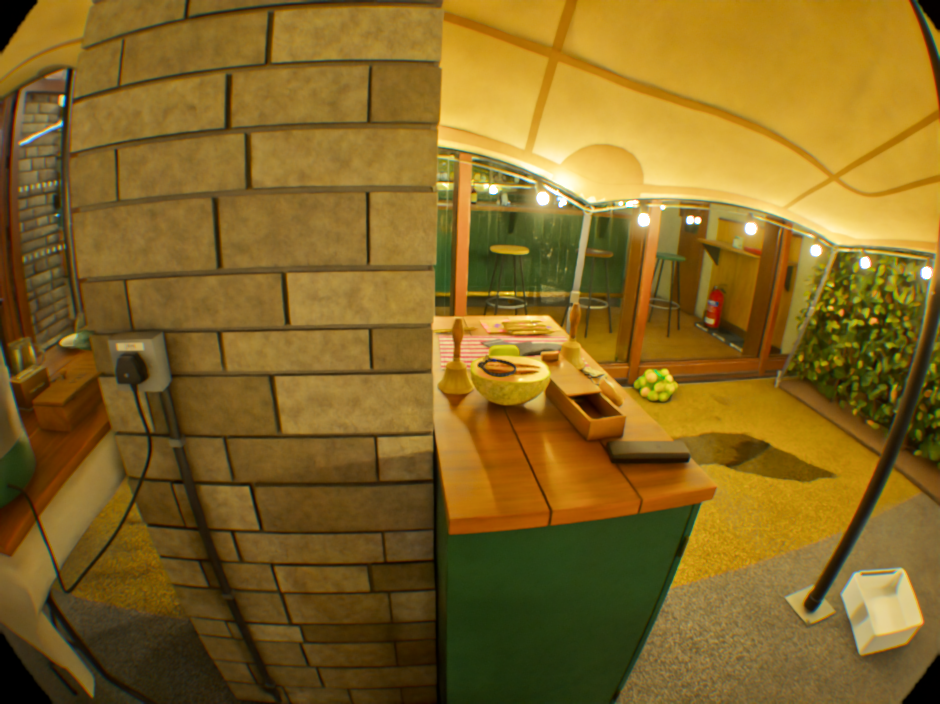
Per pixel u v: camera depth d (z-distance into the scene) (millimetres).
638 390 3160
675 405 2951
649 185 2104
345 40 552
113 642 1033
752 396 3098
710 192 2095
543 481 712
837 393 3080
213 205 599
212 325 653
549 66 1516
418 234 663
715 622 1338
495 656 790
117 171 552
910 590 1113
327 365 710
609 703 966
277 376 702
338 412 739
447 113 1763
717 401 3016
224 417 707
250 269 647
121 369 579
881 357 2461
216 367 680
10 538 418
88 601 1149
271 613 877
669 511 720
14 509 478
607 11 1270
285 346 688
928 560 1329
